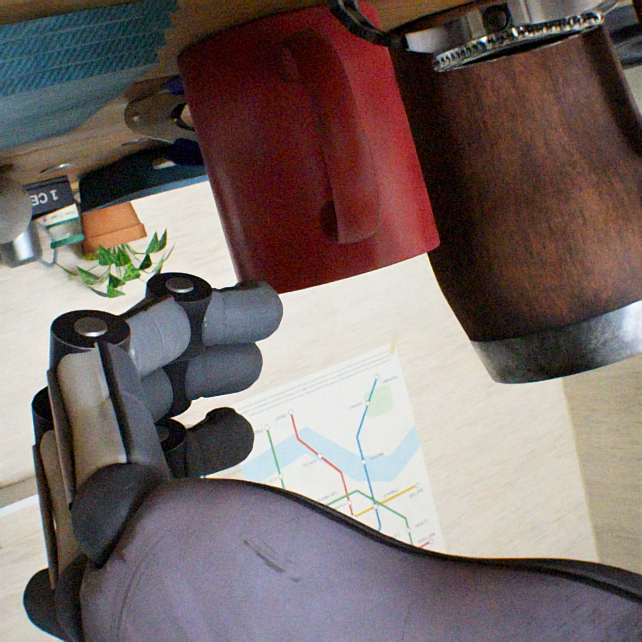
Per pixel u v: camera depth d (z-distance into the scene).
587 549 3.212
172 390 0.176
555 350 0.422
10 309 2.150
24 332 2.166
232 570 0.103
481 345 0.455
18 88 0.242
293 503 0.109
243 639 0.101
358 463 2.674
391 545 0.106
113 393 0.134
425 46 0.219
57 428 0.134
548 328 0.420
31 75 0.244
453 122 0.424
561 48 0.409
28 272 2.177
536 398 3.086
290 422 2.556
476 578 0.098
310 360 2.603
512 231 0.411
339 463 2.639
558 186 0.404
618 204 0.402
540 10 0.204
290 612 0.100
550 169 0.407
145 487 0.117
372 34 0.227
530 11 0.202
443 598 0.097
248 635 0.101
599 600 0.093
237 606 0.102
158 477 0.120
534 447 3.074
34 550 2.152
